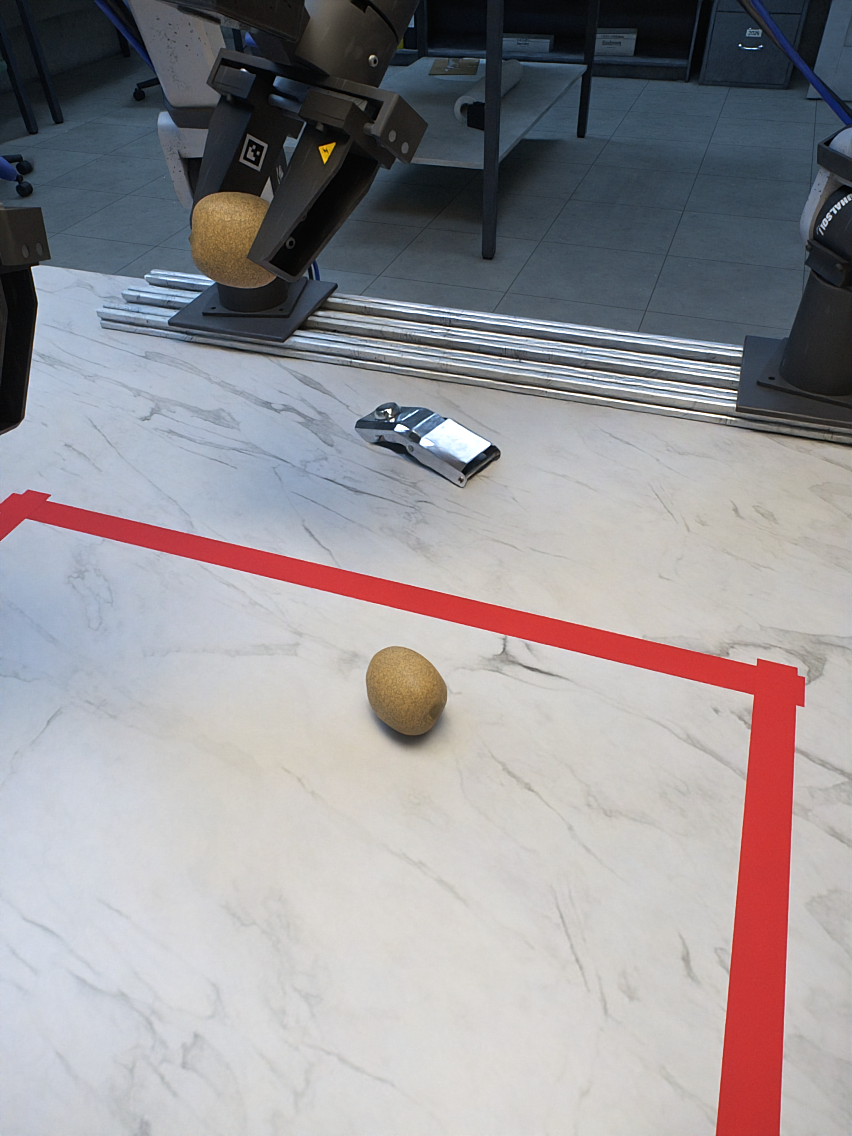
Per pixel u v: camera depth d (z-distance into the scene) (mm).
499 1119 322
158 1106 328
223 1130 322
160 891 394
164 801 431
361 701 476
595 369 735
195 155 695
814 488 612
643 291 2568
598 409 701
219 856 407
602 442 664
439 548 574
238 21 343
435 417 650
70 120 4265
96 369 777
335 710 472
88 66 5222
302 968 366
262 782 438
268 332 767
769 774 432
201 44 601
